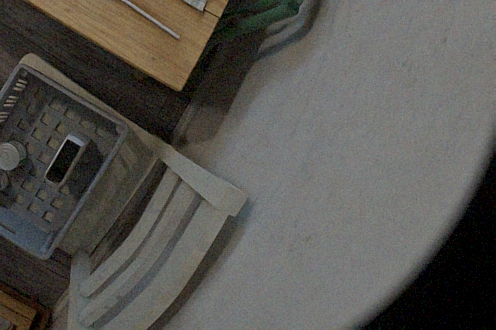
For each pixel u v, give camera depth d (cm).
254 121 64.4
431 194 15.6
